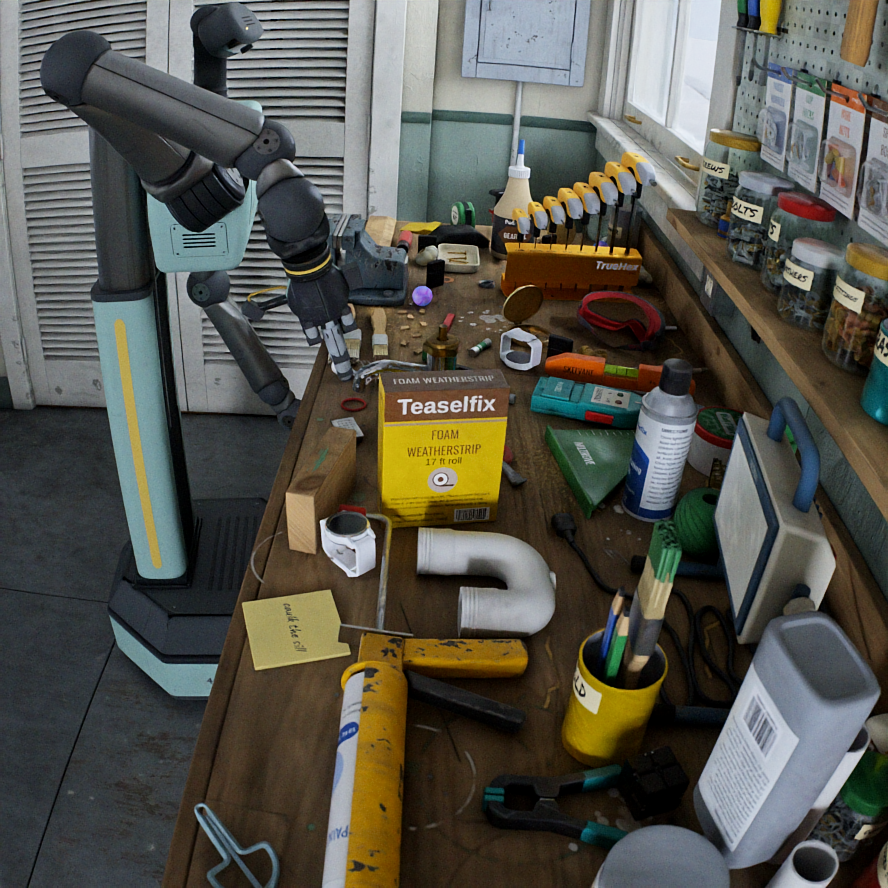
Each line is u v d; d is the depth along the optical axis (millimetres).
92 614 1972
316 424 1090
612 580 856
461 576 849
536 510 956
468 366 1264
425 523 914
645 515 945
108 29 2129
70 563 2130
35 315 2641
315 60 2233
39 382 2785
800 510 614
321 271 949
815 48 844
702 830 591
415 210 2469
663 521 570
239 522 1938
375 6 2145
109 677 1799
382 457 861
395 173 2386
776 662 456
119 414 1494
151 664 1702
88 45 812
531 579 782
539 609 756
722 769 517
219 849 535
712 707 707
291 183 878
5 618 1913
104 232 1317
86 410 2842
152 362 1465
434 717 687
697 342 1359
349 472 939
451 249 1720
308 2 2134
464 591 757
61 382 2786
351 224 1452
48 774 1529
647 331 1313
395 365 1024
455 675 712
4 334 2653
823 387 670
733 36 1137
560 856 571
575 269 1525
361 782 558
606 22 2168
